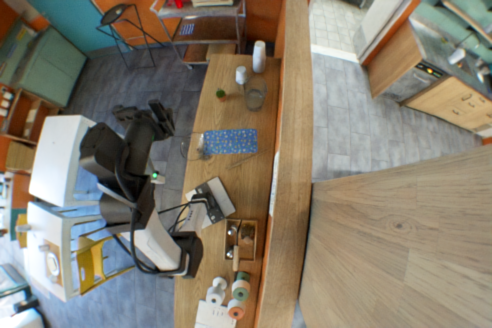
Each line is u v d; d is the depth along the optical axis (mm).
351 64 1931
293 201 539
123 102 1862
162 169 1720
